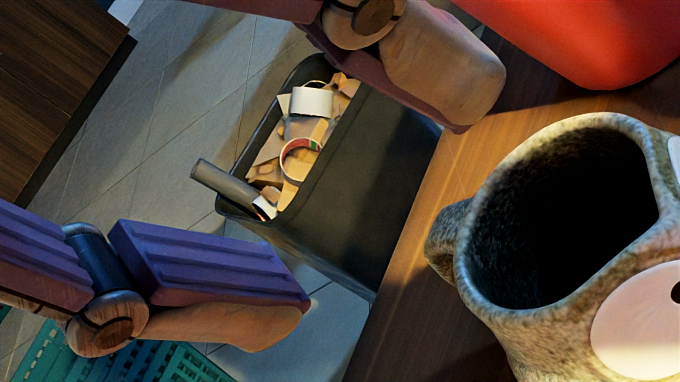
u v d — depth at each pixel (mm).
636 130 287
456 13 2740
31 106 4508
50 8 4493
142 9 5052
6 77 4437
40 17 4476
